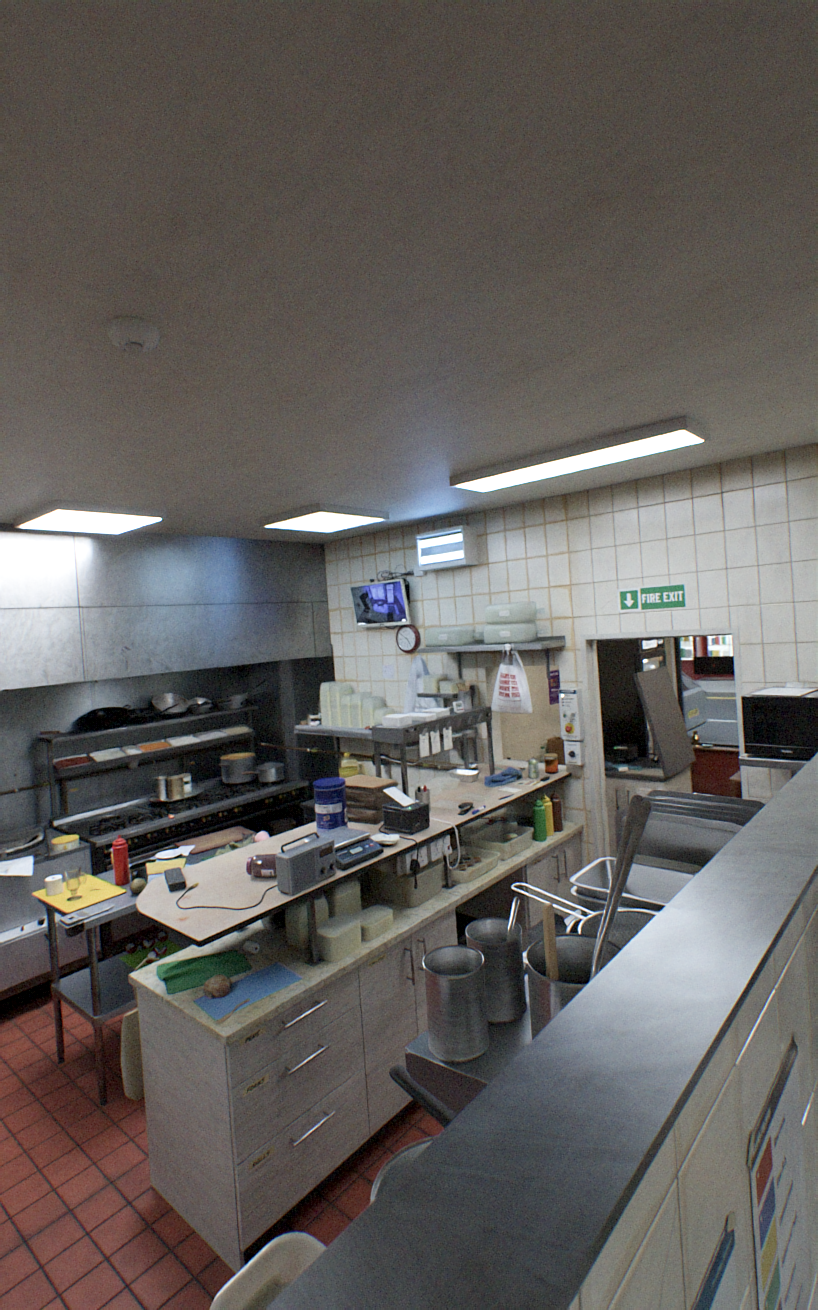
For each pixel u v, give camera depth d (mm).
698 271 1492
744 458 3434
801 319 1786
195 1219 2436
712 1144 549
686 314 1707
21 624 3840
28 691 4909
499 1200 415
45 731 4842
